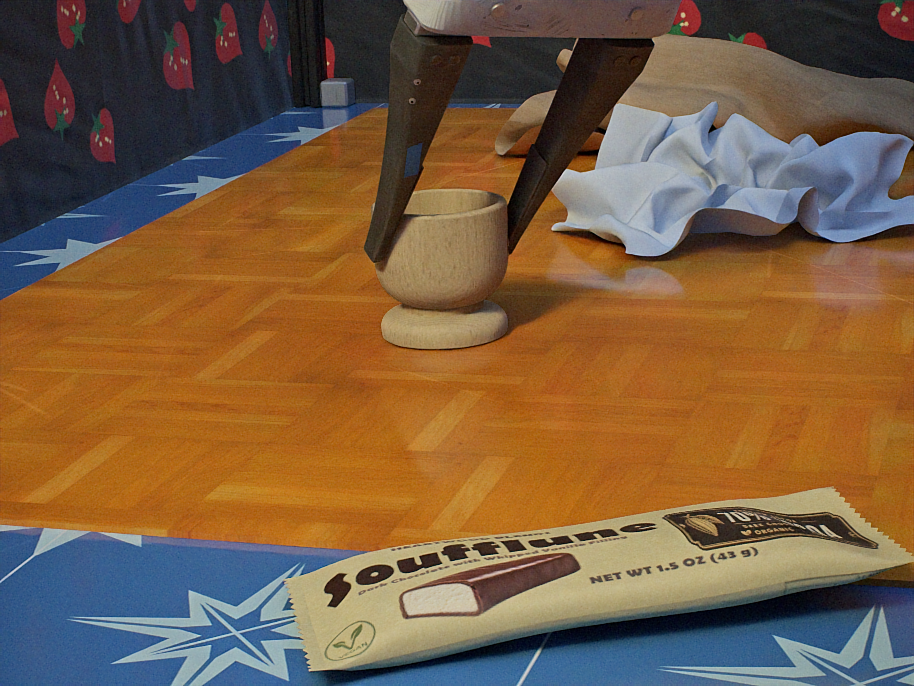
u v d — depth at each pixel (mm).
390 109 726
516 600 502
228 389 736
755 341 766
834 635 510
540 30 707
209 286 889
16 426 704
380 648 495
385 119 1307
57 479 647
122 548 592
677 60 1160
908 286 836
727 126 985
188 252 957
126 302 868
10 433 696
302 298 861
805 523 550
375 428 684
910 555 518
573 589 505
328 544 584
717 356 749
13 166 1015
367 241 769
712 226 937
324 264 920
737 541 517
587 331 791
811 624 518
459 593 505
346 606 516
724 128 986
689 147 987
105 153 1114
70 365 776
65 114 1067
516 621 501
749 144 976
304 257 936
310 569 570
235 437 681
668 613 509
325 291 871
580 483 622
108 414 713
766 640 510
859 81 1158
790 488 609
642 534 528
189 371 761
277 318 831
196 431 689
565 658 505
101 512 615
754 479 618
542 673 497
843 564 511
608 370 738
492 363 753
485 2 685
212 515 609
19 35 1016
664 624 522
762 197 948
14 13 1010
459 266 763
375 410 703
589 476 628
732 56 1148
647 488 615
